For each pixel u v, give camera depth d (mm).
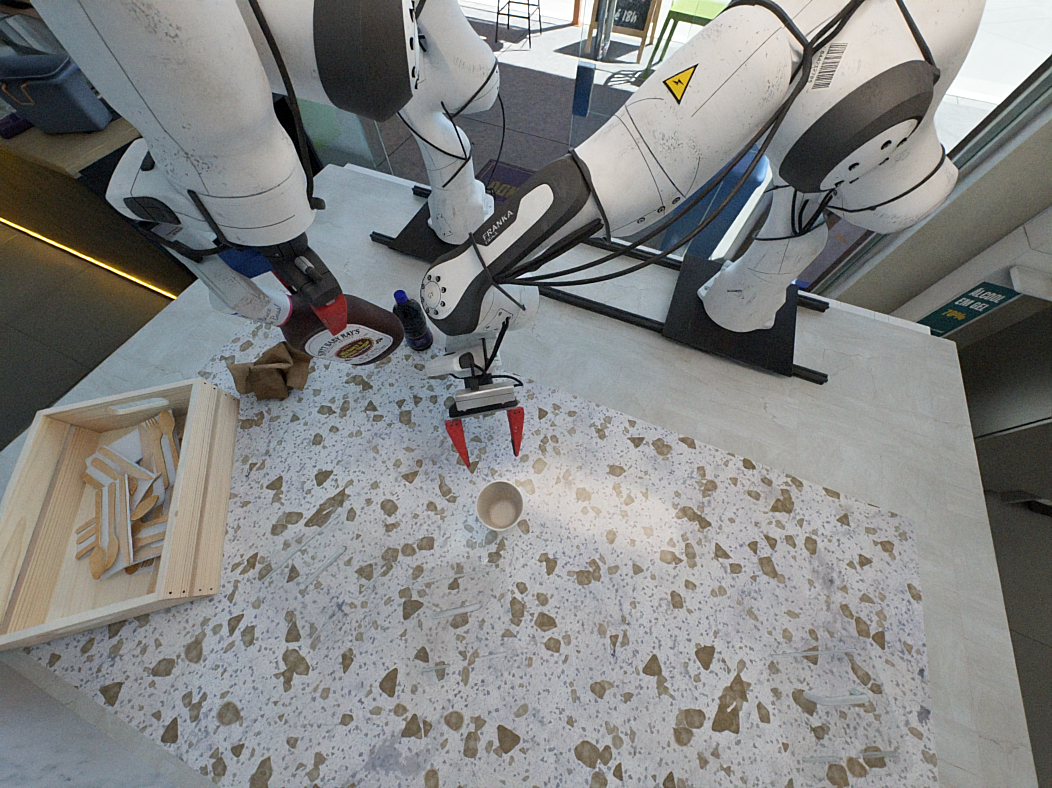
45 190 1198
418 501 648
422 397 746
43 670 531
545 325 838
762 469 681
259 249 307
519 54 3279
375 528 626
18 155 1020
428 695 521
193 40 172
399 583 587
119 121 1056
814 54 277
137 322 1820
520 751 494
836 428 724
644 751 495
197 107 191
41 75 966
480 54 604
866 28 268
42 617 549
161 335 814
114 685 522
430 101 654
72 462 636
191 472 580
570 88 2993
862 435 717
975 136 1041
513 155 2535
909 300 1261
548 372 778
